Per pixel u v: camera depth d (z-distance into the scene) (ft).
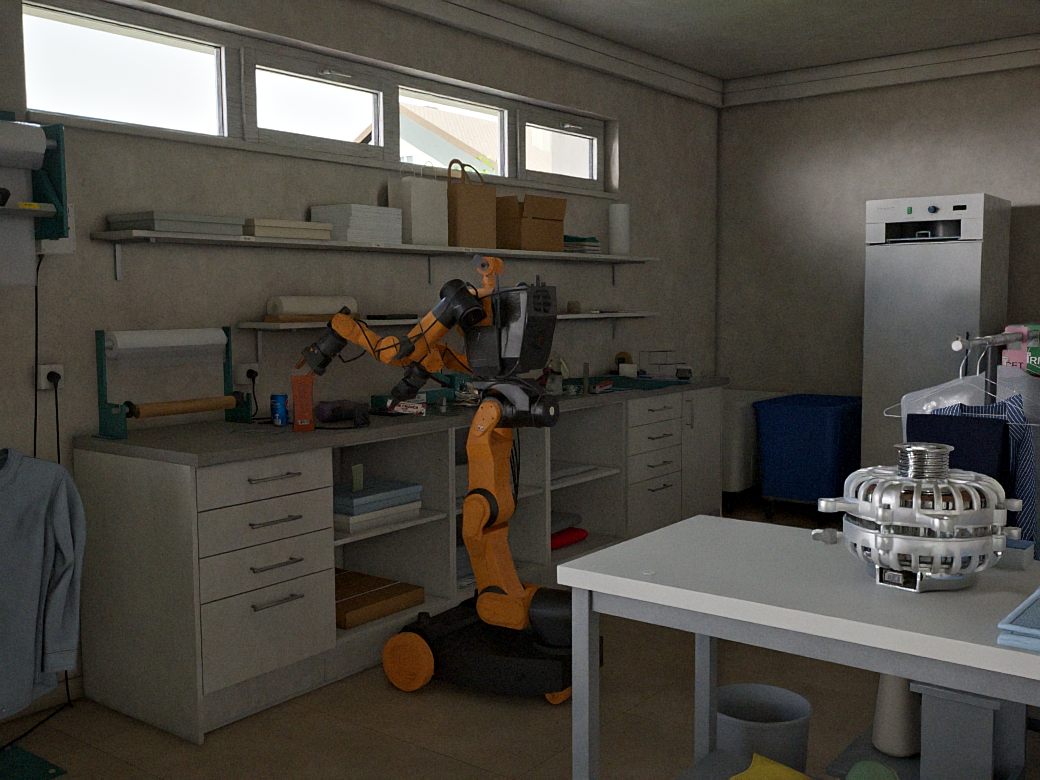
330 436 11.534
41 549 9.767
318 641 11.716
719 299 23.821
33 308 11.193
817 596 5.889
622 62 19.851
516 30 17.236
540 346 11.741
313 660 11.955
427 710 11.344
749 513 21.492
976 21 18.372
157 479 10.619
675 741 10.512
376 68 15.475
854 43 19.866
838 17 18.001
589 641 6.588
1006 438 8.947
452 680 11.762
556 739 10.577
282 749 10.397
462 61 16.501
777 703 8.984
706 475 19.076
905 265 18.862
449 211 15.822
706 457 19.042
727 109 23.360
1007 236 19.433
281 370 13.906
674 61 21.230
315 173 14.212
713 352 23.863
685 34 19.057
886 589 6.022
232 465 10.664
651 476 17.480
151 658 10.925
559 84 18.602
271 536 11.110
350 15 14.582
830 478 20.085
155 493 10.659
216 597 10.587
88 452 11.390
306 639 11.573
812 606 5.701
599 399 15.850
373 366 15.261
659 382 17.437
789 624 5.665
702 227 23.147
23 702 9.729
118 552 11.168
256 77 13.676
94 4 11.929
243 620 10.871
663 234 21.794
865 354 19.425
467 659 11.622
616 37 19.232
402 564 14.103
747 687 9.066
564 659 11.307
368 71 15.350
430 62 15.917
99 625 11.512
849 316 22.007
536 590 11.976
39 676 9.889
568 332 19.199
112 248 11.886
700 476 18.890
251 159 13.357
